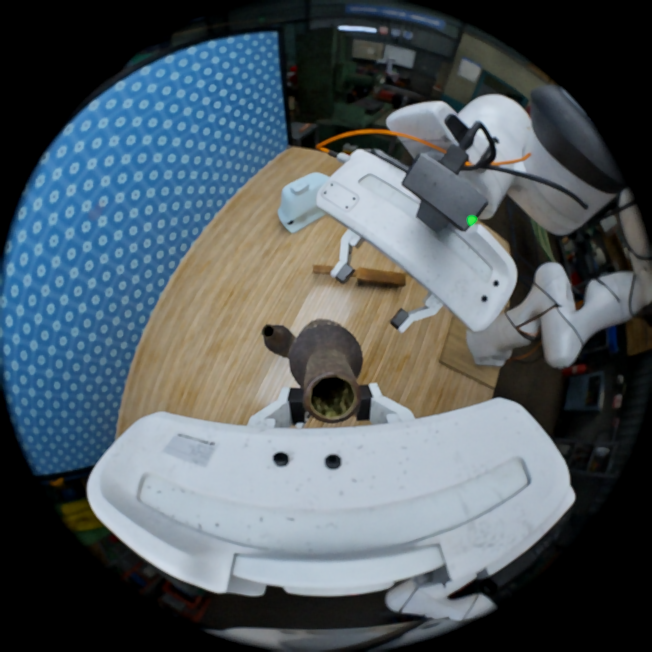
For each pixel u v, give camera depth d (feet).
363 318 1.990
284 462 0.189
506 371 4.614
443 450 0.190
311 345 0.541
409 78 8.003
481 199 0.217
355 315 1.994
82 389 0.956
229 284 2.039
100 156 0.403
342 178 0.515
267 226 2.224
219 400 1.757
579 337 0.603
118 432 1.514
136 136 0.601
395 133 0.365
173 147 1.058
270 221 2.244
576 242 5.040
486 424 0.209
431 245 0.484
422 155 0.229
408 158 6.666
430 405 1.800
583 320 0.568
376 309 2.015
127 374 1.717
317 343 0.539
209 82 0.707
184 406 1.715
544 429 4.042
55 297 0.529
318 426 1.741
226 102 1.113
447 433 0.215
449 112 0.224
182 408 1.708
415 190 0.273
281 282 2.055
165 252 1.781
